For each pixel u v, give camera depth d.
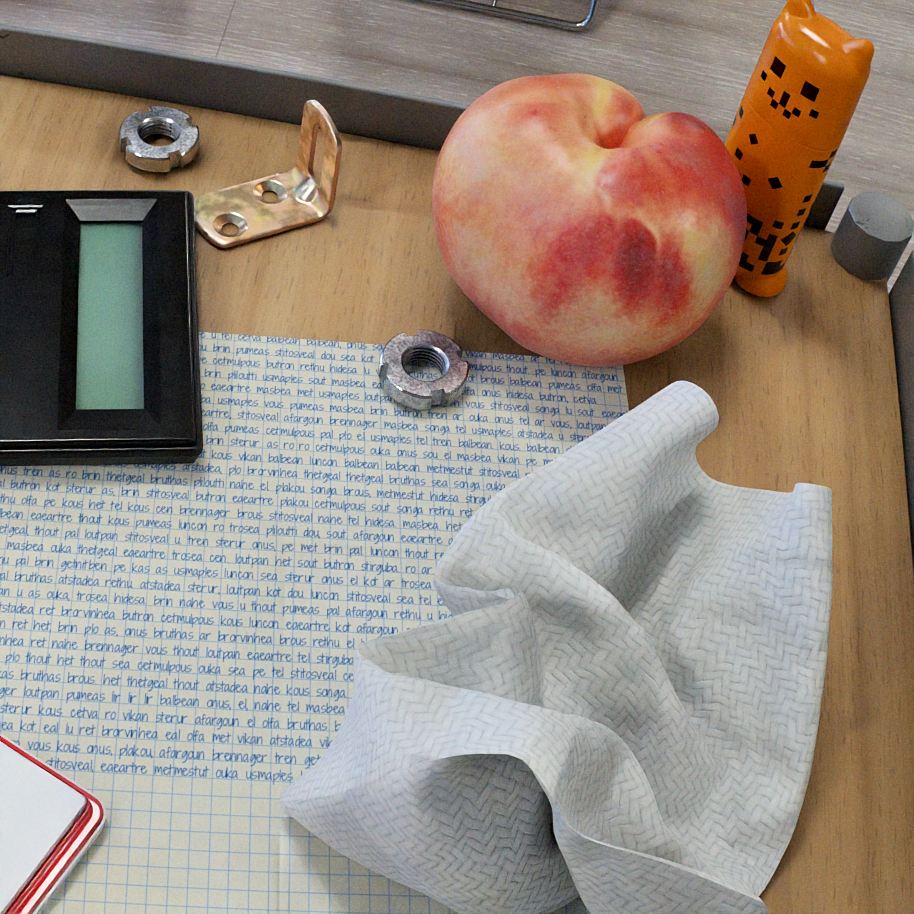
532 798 0.347
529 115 0.445
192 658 0.413
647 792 0.368
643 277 0.437
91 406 0.444
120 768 0.391
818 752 0.426
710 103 1.841
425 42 1.824
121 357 0.456
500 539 0.394
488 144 0.446
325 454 0.459
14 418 0.434
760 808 0.399
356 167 0.532
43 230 0.476
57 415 0.436
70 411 0.439
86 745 0.394
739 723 0.407
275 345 0.480
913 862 0.410
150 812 0.386
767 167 0.486
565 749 0.330
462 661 0.366
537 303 0.449
